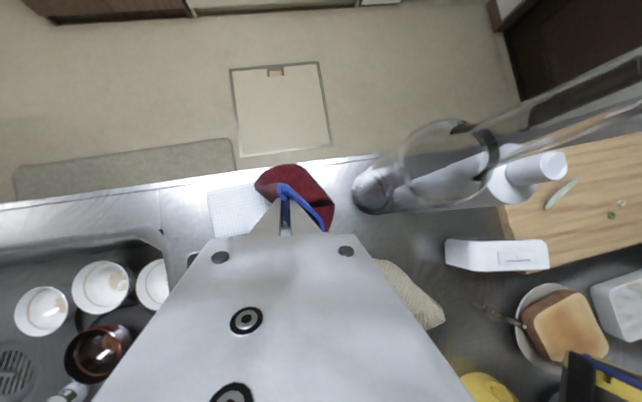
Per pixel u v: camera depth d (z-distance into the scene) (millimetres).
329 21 1341
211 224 343
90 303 439
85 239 323
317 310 51
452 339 360
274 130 1240
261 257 73
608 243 382
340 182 369
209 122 1210
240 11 1294
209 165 1180
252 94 1249
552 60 1250
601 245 380
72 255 477
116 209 332
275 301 54
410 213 375
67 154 1126
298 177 336
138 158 1147
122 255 493
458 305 366
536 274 385
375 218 368
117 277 482
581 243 377
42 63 1160
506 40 1442
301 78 1287
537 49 1304
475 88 1389
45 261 471
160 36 1234
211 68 1242
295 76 1285
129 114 1175
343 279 63
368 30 1360
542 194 379
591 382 211
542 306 339
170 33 1241
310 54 1307
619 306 389
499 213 385
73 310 442
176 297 54
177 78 1219
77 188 1108
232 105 1232
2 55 1145
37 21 1179
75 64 1175
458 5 1440
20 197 1078
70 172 1111
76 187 1108
